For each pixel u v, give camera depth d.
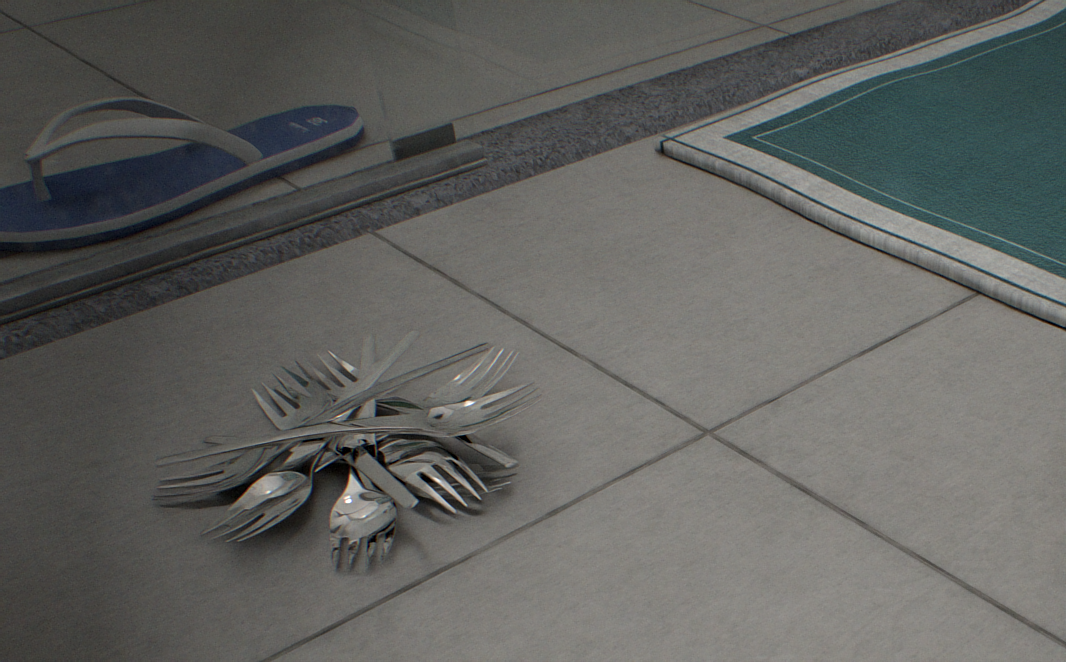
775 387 0.694
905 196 0.861
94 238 0.822
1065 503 0.615
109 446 0.652
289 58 1.095
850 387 0.694
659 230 0.841
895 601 0.561
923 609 0.557
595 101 0.996
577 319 0.751
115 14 1.187
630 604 0.560
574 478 0.631
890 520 0.605
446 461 0.613
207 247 0.796
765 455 0.646
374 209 0.847
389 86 1.044
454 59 1.093
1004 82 1.033
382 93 1.032
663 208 0.867
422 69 1.074
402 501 0.578
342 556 0.585
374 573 0.576
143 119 0.831
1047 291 0.755
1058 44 1.102
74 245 0.819
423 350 0.724
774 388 0.694
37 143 0.836
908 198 0.858
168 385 0.696
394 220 0.849
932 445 0.652
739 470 0.636
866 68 1.044
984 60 1.068
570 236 0.834
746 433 0.661
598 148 0.938
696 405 0.681
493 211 0.863
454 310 0.760
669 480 0.629
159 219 0.843
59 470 0.636
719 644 0.540
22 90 1.037
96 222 0.820
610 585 0.569
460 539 0.594
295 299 0.770
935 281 0.787
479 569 0.578
